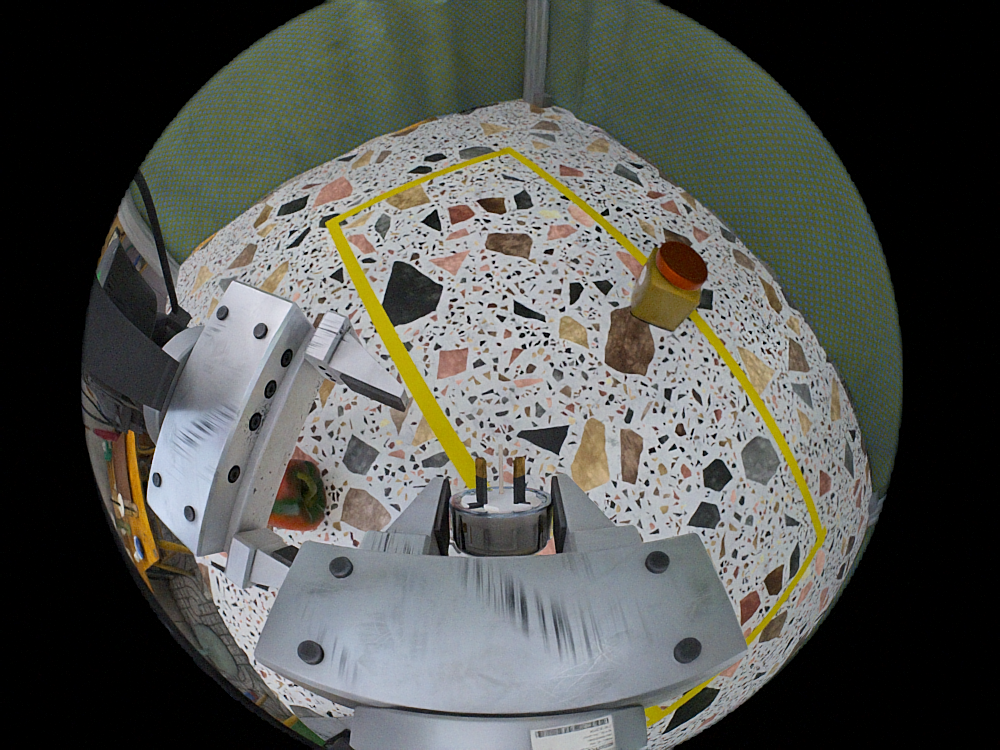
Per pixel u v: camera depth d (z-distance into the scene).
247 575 0.082
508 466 0.326
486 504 0.110
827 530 0.258
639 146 0.545
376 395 0.122
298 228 0.474
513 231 0.447
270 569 0.088
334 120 0.481
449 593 0.060
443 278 0.415
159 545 0.626
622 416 0.343
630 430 0.337
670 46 0.277
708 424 0.336
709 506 0.300
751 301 0.406
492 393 0.356
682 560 0.060
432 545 0.092
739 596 0.251
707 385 0.355
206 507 0.076
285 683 0.208
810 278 0.350
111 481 0.706
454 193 0.485
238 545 0.085
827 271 0.306
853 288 0.260
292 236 0.467
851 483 0.277
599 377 0.361
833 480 0.288
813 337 0.384
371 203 0.485
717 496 0.303
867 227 0.149
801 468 0.304
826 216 0.256
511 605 0.057
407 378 0.363
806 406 0.338
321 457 0.329
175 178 0.313
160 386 0.077
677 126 0.424
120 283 0.053
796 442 0.319
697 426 0.336
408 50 0.416
